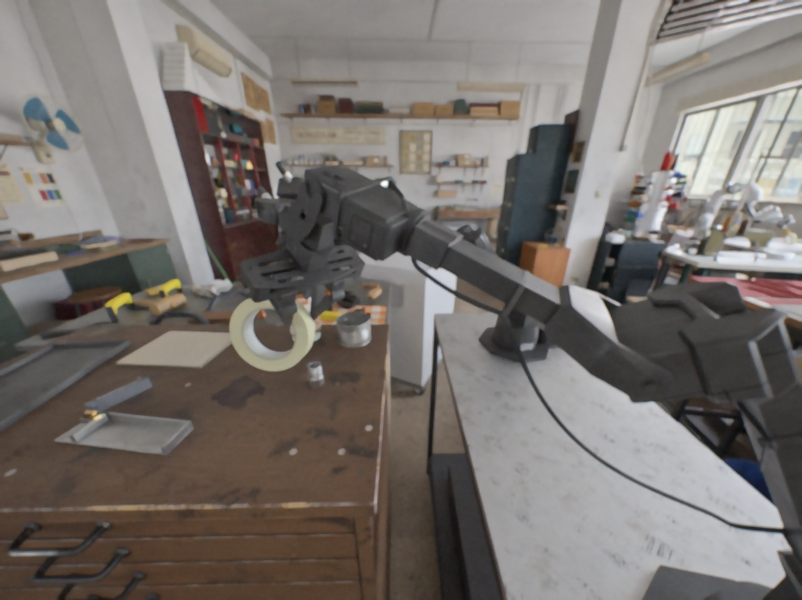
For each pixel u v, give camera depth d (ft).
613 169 9.603
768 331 0.530
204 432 1.535
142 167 9.287
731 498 1.500
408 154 21.320
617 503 1.472
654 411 2.075
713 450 4.852
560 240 10.974
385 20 14.165
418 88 19.747
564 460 1.700
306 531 1.371
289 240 1.117
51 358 2.152
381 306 3.942
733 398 0.525
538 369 2.538
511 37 15.715
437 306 6.155
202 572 1.493
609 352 0.582
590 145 9.302
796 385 0.550
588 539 1.322
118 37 7.992
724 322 0.539
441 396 6.530
